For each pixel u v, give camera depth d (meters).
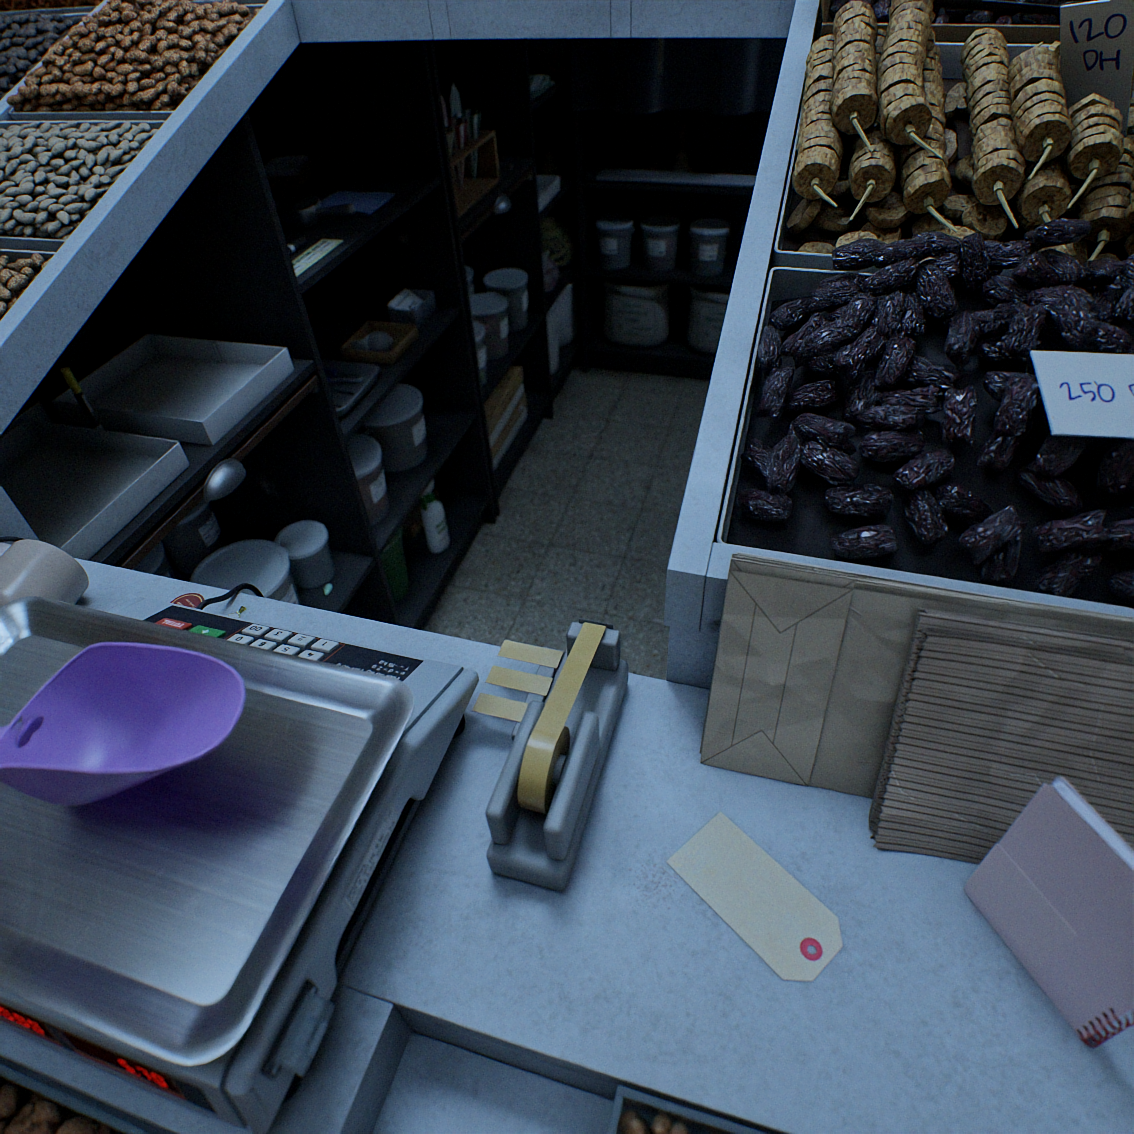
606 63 2.395
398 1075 0.511
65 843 0.452
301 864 0.435
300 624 0.737
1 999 0.422
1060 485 0.538
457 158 1.892
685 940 0.506
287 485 1.700
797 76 0.861
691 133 2.705
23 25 1.244
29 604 0.587
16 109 1.106
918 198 0.718
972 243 0.619
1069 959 0.440
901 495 0.588
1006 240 0.745
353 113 1.740
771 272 0.716
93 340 1.547
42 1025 0.422
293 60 1.695
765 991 0.480
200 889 0.428
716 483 0.603
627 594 2.276
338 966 0.478
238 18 1.128
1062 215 0.718
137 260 1.385
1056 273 0.597
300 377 1.397
